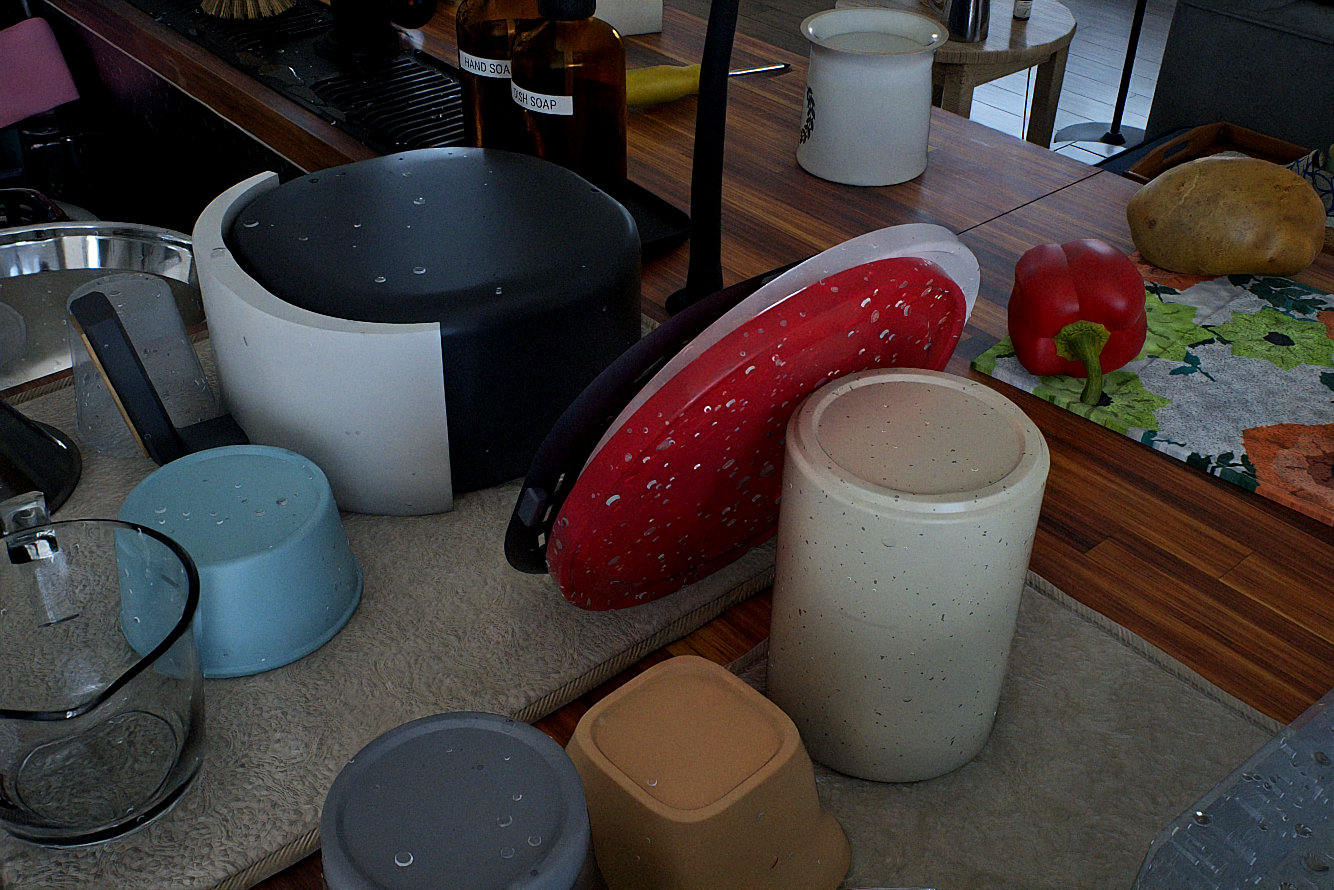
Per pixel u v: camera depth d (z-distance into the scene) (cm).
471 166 76.6
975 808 52.4
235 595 55.9
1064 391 77.2
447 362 63.7
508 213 71.7
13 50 143.4
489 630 60.2
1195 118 255.2
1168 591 63.9
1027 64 250.1
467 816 36.4
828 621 49.8
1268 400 76.7
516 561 57.4
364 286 64.6
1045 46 238.4
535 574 63.4
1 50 143.1
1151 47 402.2
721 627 61.6
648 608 61.5
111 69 139.7
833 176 100.7
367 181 74.6
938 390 51.9
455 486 67.5
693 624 60.9
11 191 130.4
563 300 65.5
